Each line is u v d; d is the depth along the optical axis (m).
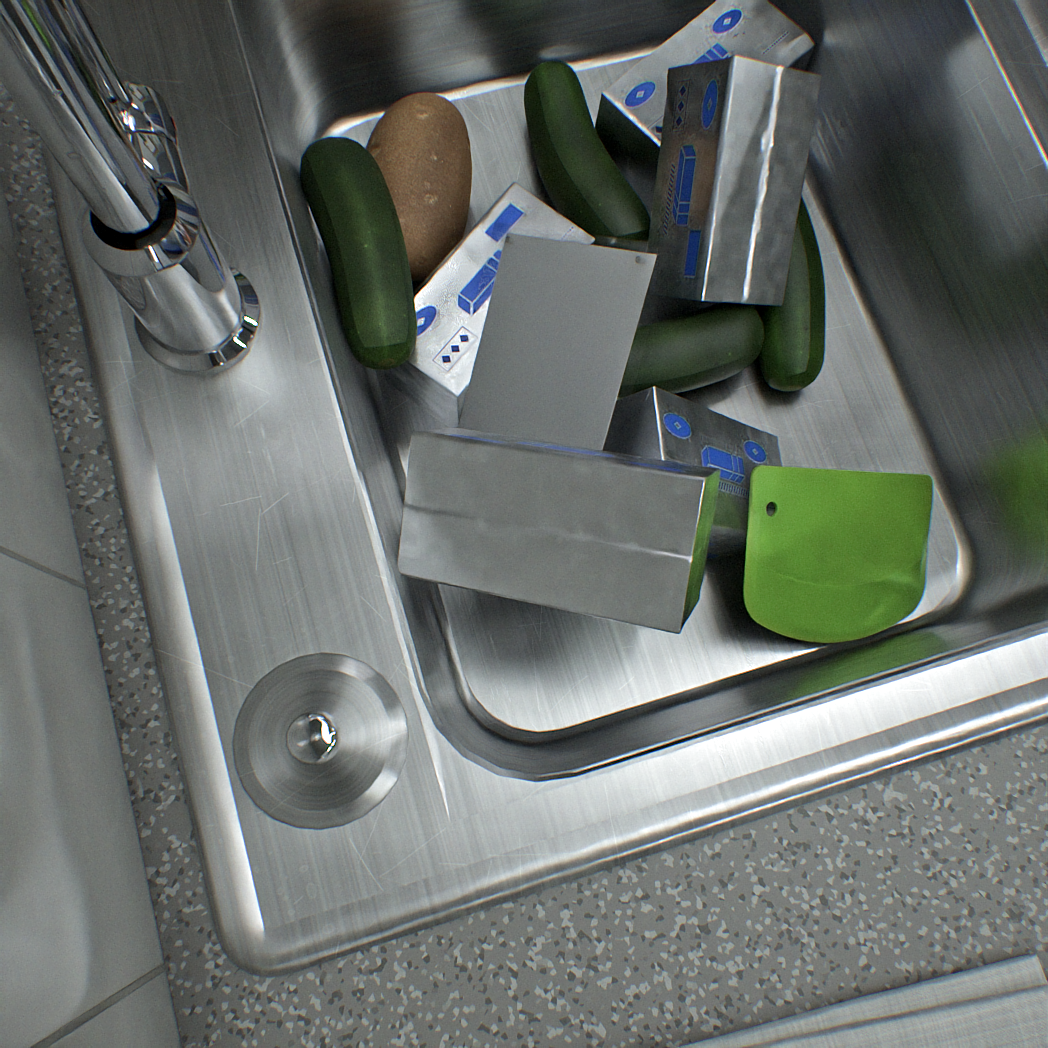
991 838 0.375
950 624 0.527
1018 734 0.386
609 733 0.491
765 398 0.600
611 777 0.372
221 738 0.369
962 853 0.374
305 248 0.445
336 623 0.382
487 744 0.455
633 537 0.386
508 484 0.399
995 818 0.377
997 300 0.506
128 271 0.332
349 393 0.442
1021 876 0.372
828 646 0.563
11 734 0.285
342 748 0.363
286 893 0.357
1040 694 0.386
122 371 0.403
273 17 0.532
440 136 0.562
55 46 0.248
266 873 0.358
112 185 0.299
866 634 0.549
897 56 0.531
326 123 0.627
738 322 0.557
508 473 0.398
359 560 0.389
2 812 0.267
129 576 0.385
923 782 0.380
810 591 0.522
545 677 0.552
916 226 0.553
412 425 0.586
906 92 0.531
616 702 0.550
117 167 0.294
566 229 0.550
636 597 0.389
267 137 0.437
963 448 0.565
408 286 0.507
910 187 0.549
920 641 0.477
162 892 0.357
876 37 0.543
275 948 0.351
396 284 0.499
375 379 0.591
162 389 0.403
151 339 0.399
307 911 0.356
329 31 0.568
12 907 0.257
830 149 0.614
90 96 0.269
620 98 0.579
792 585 0.515
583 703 0.549
